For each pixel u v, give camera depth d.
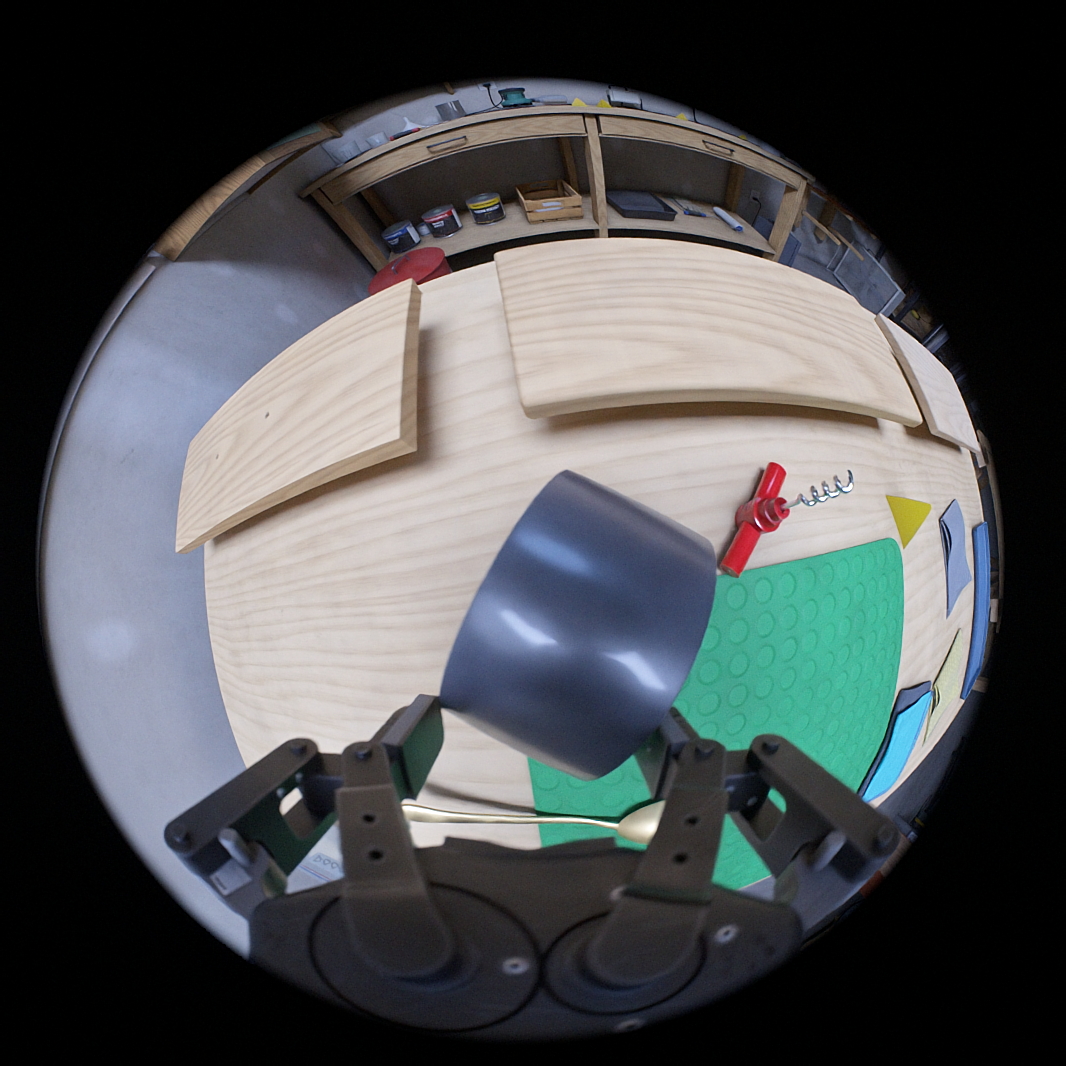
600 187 0.513
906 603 0.123
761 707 0.157
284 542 0.244
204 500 0.192
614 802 0.173
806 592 0.155
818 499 0.093
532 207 0.689
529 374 0.132
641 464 0.187
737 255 0.108
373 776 0.055
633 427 0.189
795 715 0.149
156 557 0.254
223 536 0.275
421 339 0.226
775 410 0.166
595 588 0.080
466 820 0.171
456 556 0.207
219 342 0.317
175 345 0.201
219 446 0.192
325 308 0.651
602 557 0.084
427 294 0.231
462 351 0.217
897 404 0.078
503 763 0.194
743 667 0.163
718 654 0.168
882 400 0.084
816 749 0.139
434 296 0.229
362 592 0.221
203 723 0.282
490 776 0.195
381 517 0.221
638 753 0.089
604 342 0.126
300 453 0.159
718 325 0.114
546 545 0.085
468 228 0.857
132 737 0.114
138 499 0.209
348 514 0.228
